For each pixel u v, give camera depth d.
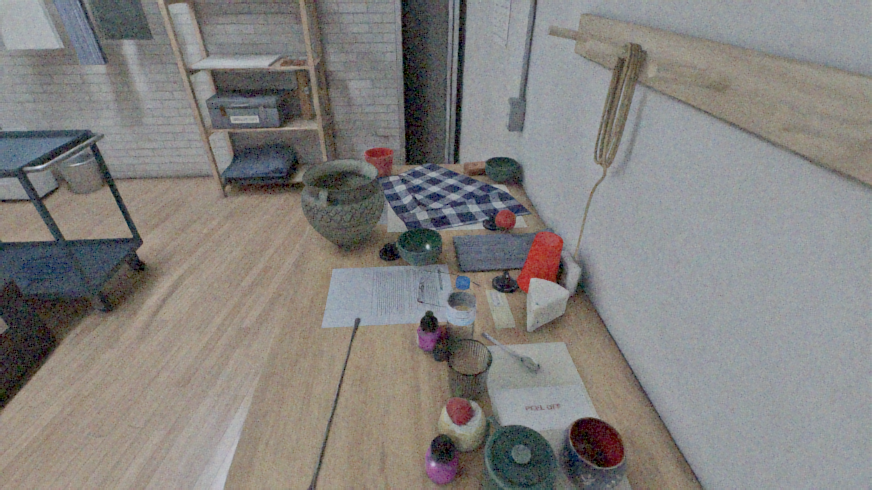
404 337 0.854
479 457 0.644
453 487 0.607
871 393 0.383
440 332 0.817
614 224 0.835
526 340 0.848
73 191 3.401
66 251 1.915
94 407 1.725
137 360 1.933
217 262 2.581
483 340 0.848
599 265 0.906
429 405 0.721
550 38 1.139
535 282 0.898
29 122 3.291
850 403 0.402
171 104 3.293
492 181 1.486
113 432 1.632
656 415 0.706
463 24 2.559
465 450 0.647
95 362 1.923
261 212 3.114
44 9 2.630
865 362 0.387
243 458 0.642
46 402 1.745
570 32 0.828
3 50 2.998
